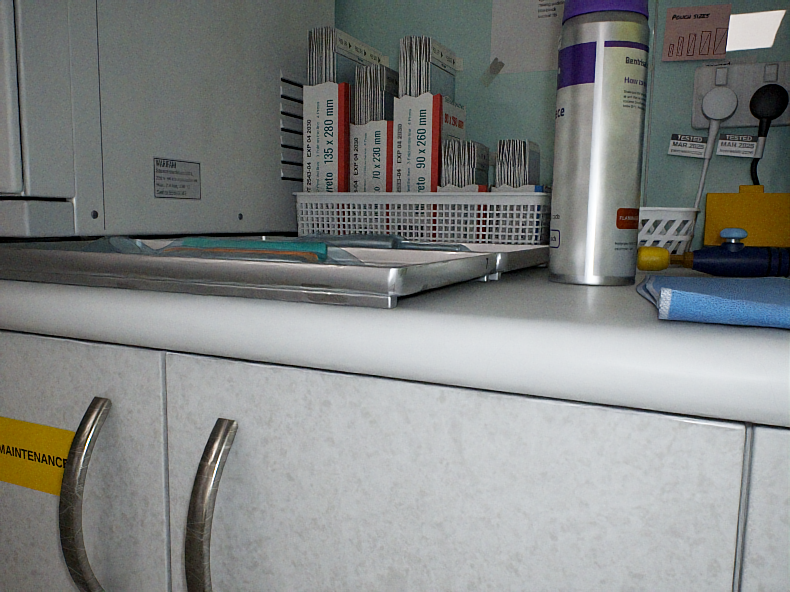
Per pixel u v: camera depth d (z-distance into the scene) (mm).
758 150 813
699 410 282
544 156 967
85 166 638
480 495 343
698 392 277
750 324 303
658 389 283
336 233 880
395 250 540
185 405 419
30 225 590
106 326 414
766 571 291
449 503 351
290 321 359
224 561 420
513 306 367
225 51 808
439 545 356
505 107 983
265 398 393
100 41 644
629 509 312
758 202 718
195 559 384
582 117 482
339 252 561
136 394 436
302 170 977
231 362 401
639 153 490
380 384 360
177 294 403
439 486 352
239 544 413
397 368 336
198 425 417
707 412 281
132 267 414
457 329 323
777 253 578
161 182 727
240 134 844
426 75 833
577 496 322
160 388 427
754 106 804
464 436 343
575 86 484
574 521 324
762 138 810
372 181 878
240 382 399
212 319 379
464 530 349
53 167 607
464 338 319
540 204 769
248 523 408
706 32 864
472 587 350
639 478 309
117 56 663
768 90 796
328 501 382
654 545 309
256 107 869
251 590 413
